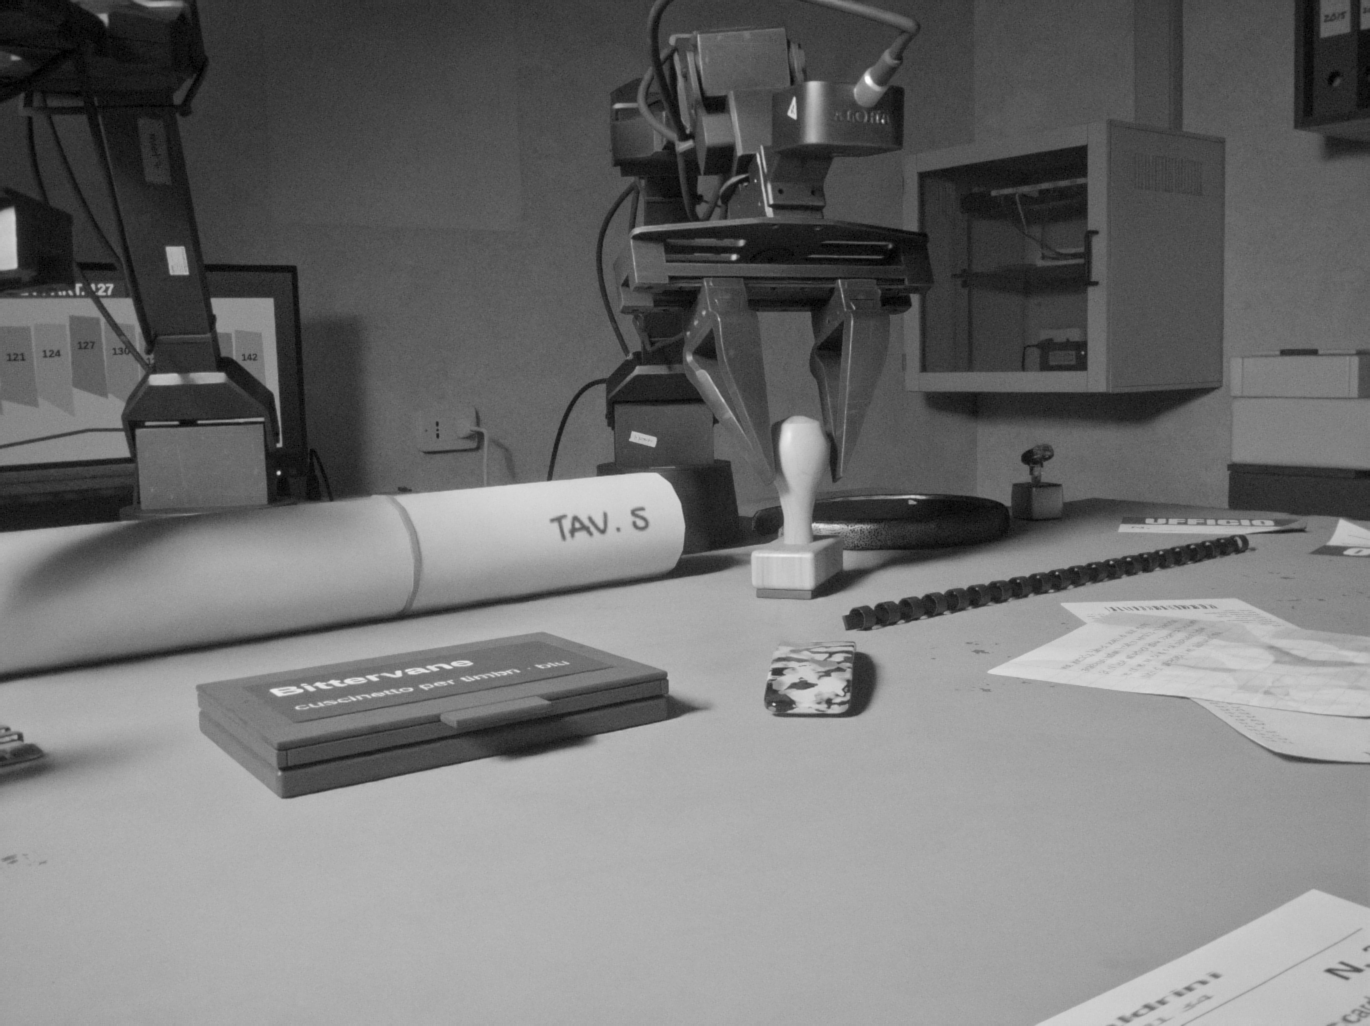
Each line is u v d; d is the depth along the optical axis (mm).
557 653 427
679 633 531
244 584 516
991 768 347
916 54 3229
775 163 590
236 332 1965
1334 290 2683
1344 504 2158
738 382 591
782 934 251
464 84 2498
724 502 1182
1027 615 547
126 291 1864
